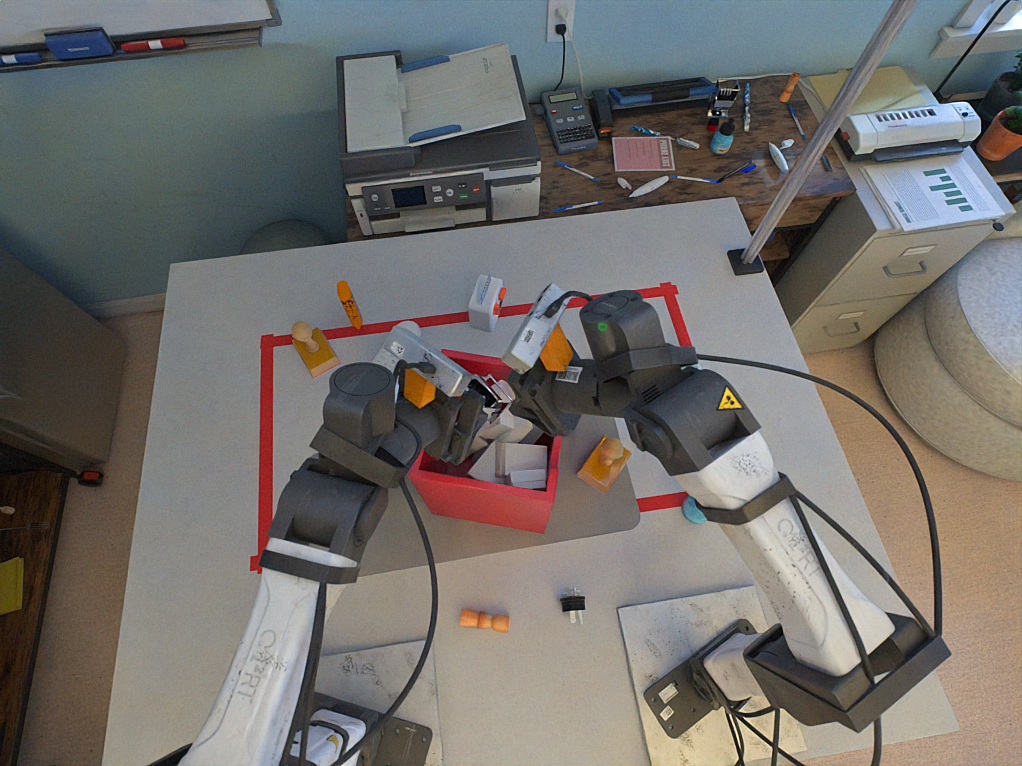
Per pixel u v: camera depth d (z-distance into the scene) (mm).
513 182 1235
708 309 1100
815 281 1648
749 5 1417
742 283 1127
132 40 1251
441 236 1180
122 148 1502
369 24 1312
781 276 1774
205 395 1022
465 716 803
